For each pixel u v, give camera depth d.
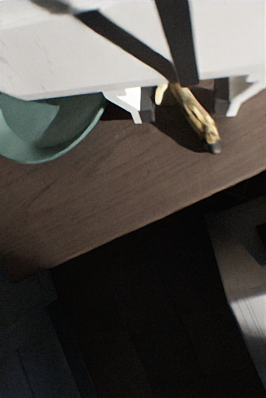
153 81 0.093
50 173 0.189
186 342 0.954
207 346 0.924
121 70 0.088
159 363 1.001
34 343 1.052
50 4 0.066
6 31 0.073
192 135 0.147
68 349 1.173
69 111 0.174
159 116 0.154
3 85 0.099
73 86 0.099
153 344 1.006
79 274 1.128
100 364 1.109
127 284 1.038
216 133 0.133
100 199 0.173
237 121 0.138
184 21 0.058
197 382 0.945
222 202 0.873
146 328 1.015
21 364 0.970
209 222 0.562
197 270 0.924
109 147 0.169
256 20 0.065
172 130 0.152
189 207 0.924
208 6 0.062
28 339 1.034
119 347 1.067
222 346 0.903
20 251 0.204
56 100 0.177
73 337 1.158
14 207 0.205
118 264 1.049
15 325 0.909
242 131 0.137
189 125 0.148
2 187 0.209
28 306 0.998
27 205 0.199
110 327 1.079
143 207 0.161
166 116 0.153
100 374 1.111
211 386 0.926
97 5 0.064
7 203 0.207
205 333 0.924
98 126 0.171
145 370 1.026
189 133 0.148
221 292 0.895
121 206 0.167
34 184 0.195
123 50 0.078
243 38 0.071
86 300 1.120
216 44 0.074
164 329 0.985
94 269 1.096
